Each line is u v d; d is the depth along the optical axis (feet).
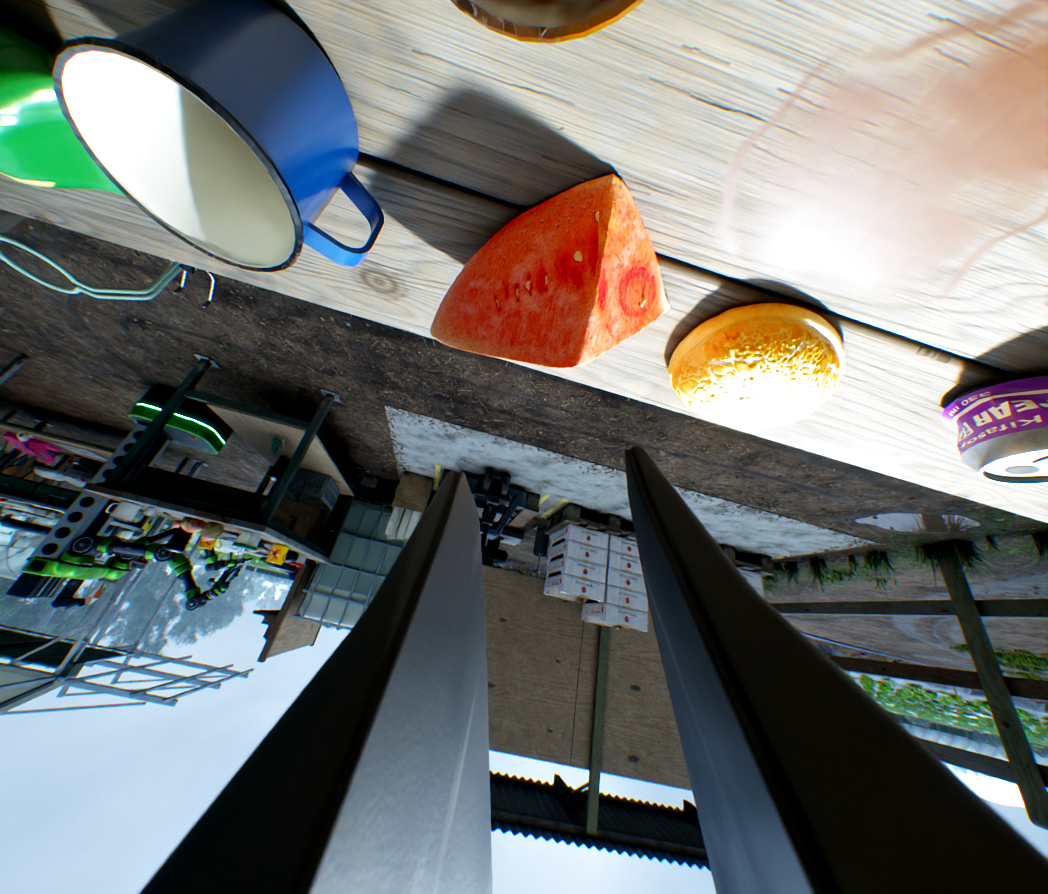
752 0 0.434
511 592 10.321
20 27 0.610
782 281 0.724
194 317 5.608
